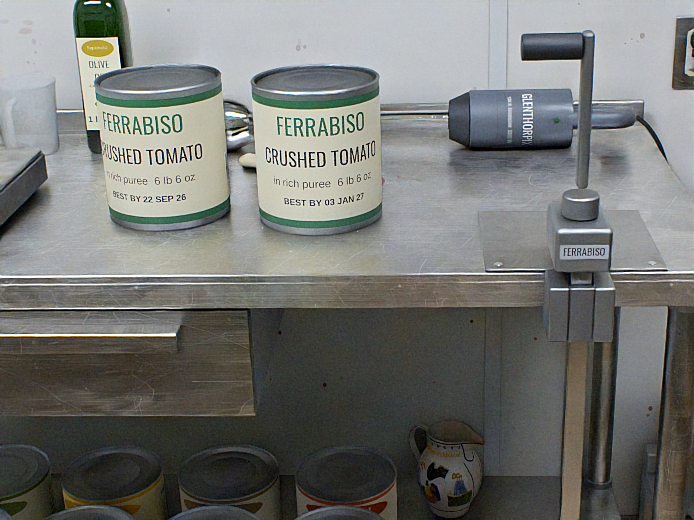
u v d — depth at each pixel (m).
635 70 1.805
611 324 1.220
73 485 1.742
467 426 1.916
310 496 1.695
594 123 1.650
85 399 1.361
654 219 1.407
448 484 1.880
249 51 1.831
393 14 1.795
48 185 1.615
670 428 1.360
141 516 1.731
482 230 1.379
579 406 1.273
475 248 1.335
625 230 1.363
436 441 1.875
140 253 1.355
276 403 2.069
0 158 1.553
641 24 1.777
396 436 2.080
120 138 1.389
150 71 1.481
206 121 1.402
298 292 1.287
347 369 2.035
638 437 2.051
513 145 1.690
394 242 1.362
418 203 1.491
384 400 2.054
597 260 1.196
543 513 1.933
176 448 2.118
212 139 1.418
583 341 1.229
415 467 2.102
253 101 1.385
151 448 2.121
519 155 1.677
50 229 1.444
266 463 1.782
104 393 1.356
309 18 1.805
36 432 2.123
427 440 1.906
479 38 1.801
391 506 1.726
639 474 2.079
